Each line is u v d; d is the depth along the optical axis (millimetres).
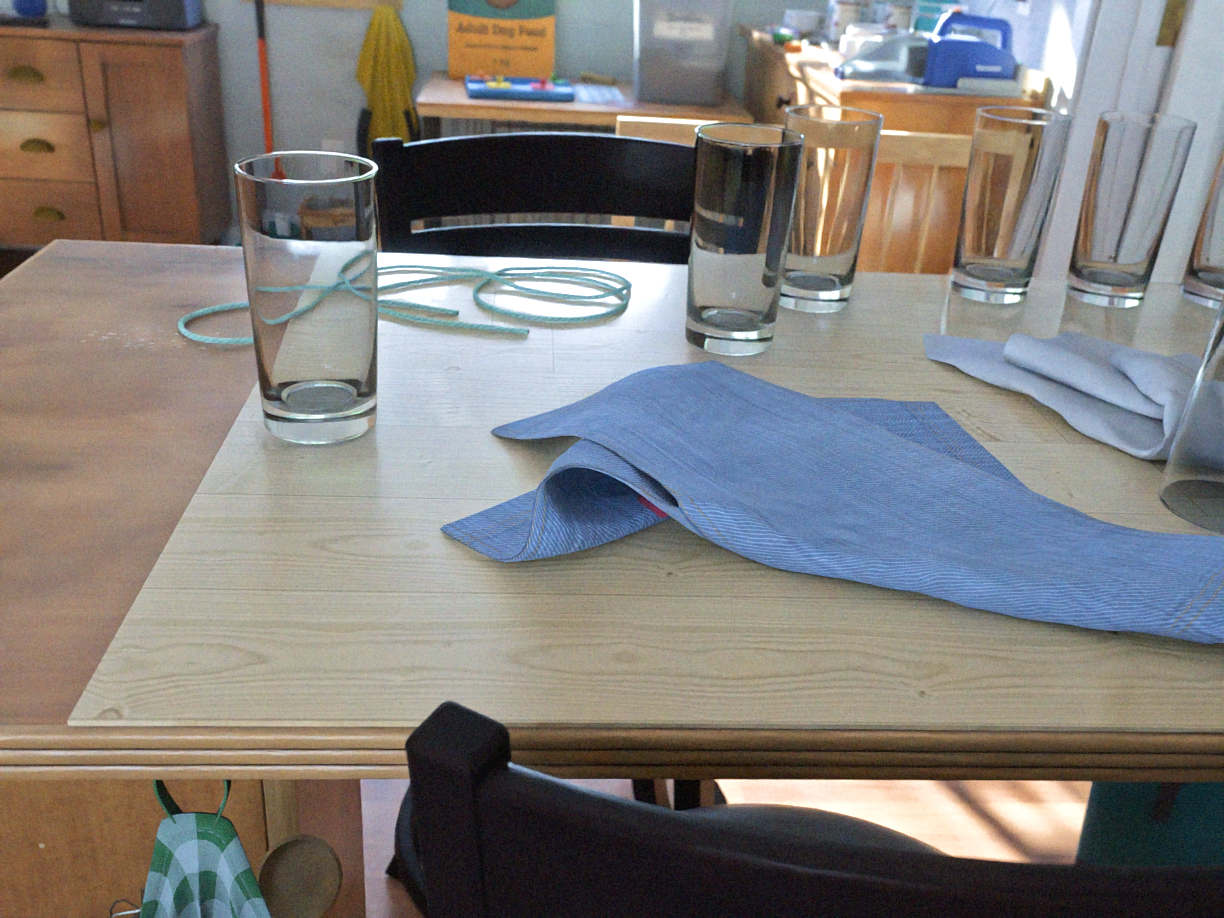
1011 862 327
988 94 2571
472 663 477
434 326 834
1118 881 323
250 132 3837
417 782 368
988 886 321
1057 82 2522
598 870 350
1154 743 464
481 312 867
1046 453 699
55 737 429
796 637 508
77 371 730
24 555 536
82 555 539
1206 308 983
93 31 3312
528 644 491
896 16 3376
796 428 696
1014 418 744
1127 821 1251
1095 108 2427
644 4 3614
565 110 3273
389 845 1622
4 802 689
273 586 520
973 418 740
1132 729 466
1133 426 735
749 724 453
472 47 3563
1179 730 468
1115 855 1273
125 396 700
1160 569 536
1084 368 782
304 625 494
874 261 2720
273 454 637
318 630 492
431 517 584
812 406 730
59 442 640
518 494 612
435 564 544
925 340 866
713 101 3452
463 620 504
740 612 523
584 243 1289
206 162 3603
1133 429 731
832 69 2842
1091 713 472
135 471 615
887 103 2565
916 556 540
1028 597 523
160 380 725
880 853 329
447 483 618
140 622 489
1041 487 656
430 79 3589
